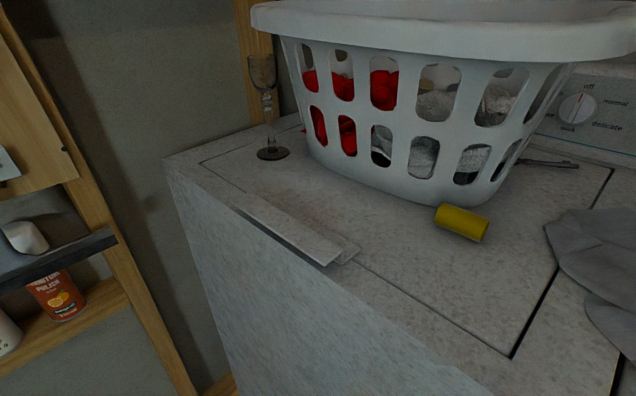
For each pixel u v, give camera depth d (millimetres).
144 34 605
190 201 597
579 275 369
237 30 720
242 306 654
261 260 486
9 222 575
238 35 725
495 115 425
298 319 486
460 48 307
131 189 695
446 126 392
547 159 600
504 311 334
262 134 706
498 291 355
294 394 667
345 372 451
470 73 344
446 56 343
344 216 466
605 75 579
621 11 335
